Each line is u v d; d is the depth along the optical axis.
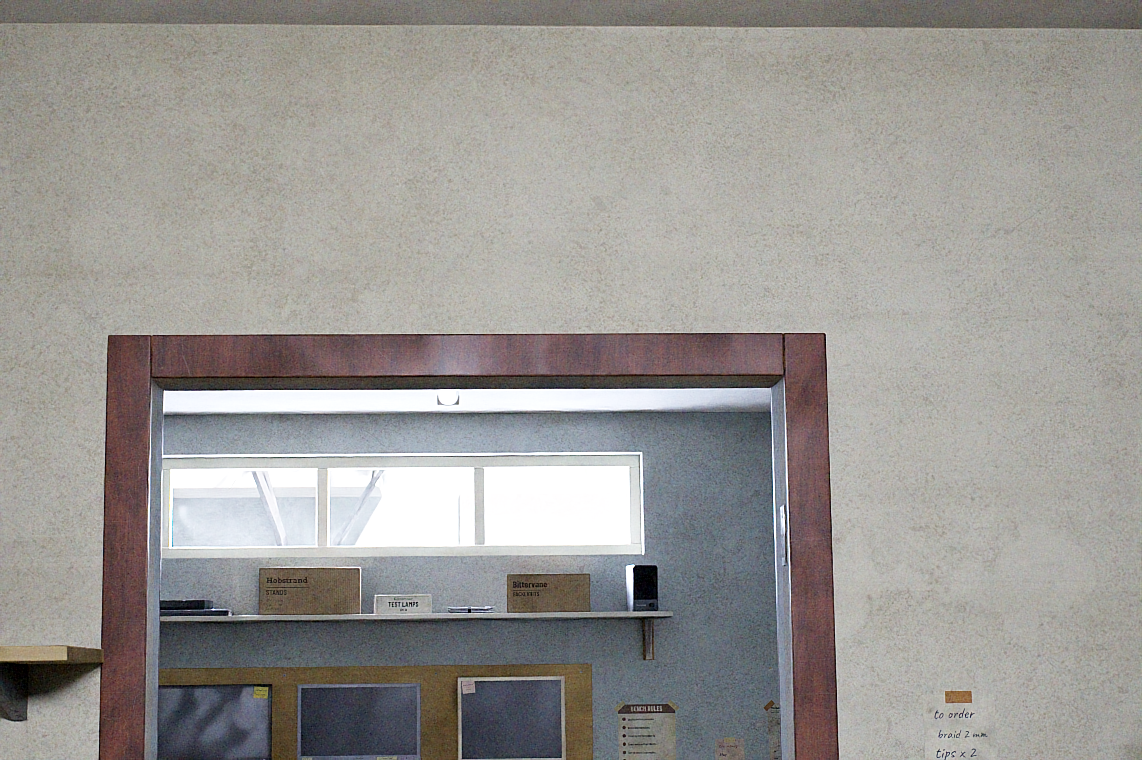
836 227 3.197
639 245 3.176
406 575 7.654
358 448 7.715
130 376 3.092
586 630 7.658
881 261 3.193
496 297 3.152
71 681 3.033
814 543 3.109
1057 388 3.177
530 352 3.130
